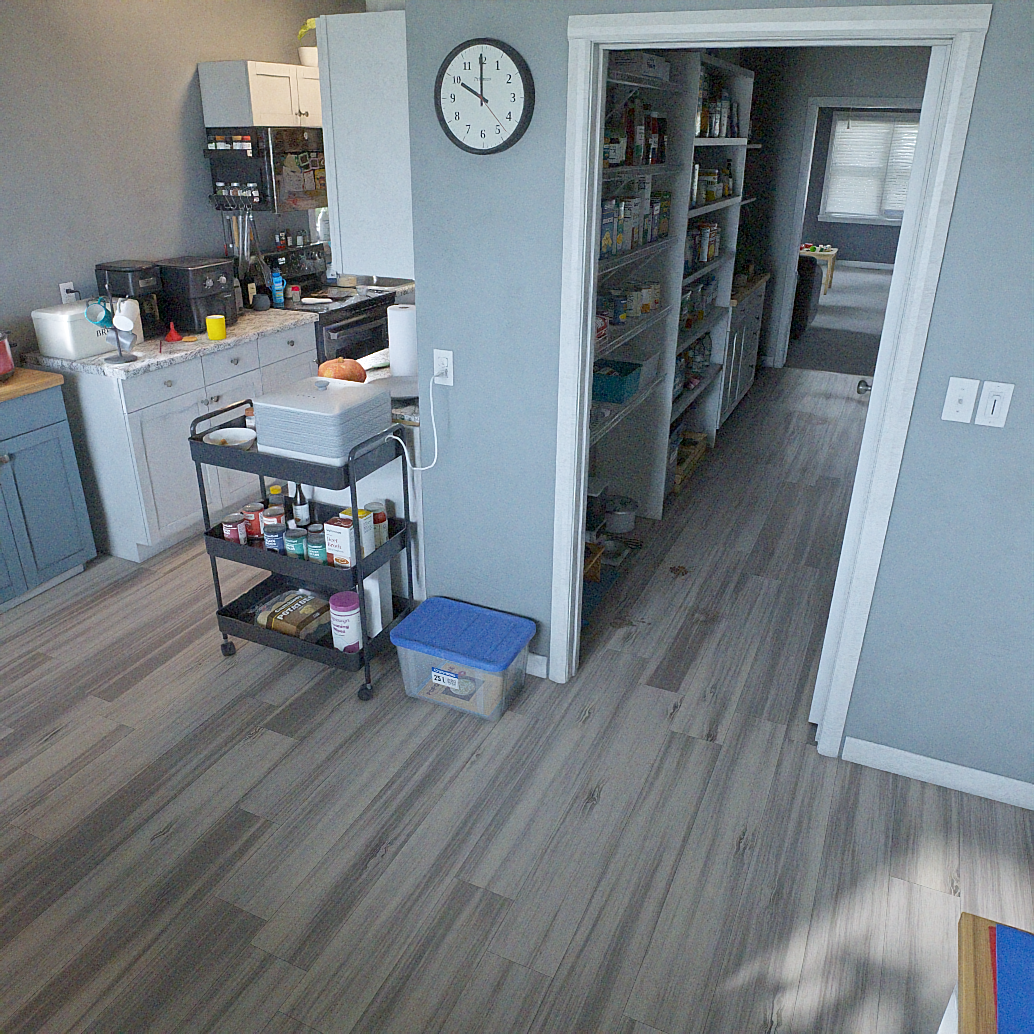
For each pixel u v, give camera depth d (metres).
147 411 3.589
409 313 3.145
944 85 1.945
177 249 4.334
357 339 4.796
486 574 3.010
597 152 2.340
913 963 2.001
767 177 6.625
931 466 2.239
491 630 2.896
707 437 5.297
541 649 3.033
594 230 2.427
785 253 6.783
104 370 3.449
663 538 4.121
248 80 4.130
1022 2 1.790
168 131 4.137
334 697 2.943
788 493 4.652
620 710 2.895
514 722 2.830
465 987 1.942
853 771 2.621
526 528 2.864
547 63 2.263
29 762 2.610
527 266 2.508
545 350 2.587
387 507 3.086
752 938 2.068
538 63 2.273
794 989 1.941
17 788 2.505
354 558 2.781
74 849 2.296
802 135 6.408
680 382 4.373
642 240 3.350
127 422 3.511
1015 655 2.331
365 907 2.143
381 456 2.751
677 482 4.616
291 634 2.974
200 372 3.826
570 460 2.677
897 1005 1.902
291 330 4.348
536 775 2.598
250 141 4.247
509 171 2.421
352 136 2.602
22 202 3.521
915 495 2.285
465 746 2.717
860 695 2.577
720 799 2.509
